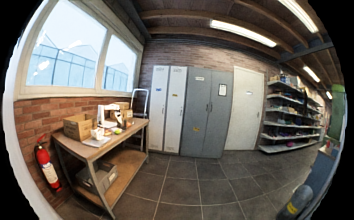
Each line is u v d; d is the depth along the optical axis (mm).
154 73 1960
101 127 671
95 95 1110
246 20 1230
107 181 767
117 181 898
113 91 1587
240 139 2386
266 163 1589
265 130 2285
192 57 2290
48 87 449
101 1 610
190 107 1969
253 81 2194
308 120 1965
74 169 728
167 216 723
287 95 1806
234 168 1620
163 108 2013
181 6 1301
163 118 2038
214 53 2226
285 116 2153
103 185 688
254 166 1580
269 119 2241
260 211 556
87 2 430
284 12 449
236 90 2273
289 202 301
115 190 761
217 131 1970
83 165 896
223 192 1065
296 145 1850
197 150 2047
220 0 963
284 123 1763
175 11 1388
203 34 1958
